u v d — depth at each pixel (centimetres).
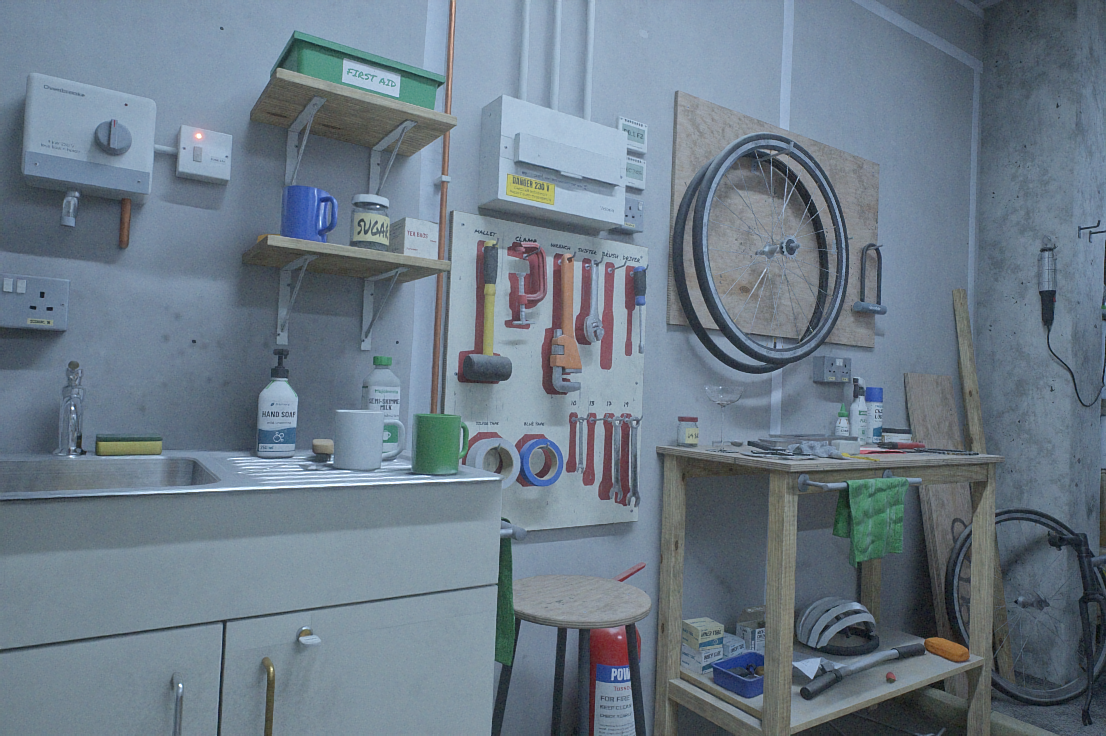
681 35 199.4
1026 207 278.2
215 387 132.7
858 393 233.0
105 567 82.5
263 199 137.5
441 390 158.3
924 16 269.9
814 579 232.0
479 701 109.8
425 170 156.2
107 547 82.6
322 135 142.7
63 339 119.7
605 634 166.6
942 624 245.4
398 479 102.6
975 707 209.4
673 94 197.6
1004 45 288.2
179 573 86.7
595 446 179.7
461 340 158.8
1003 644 258.6
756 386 216.5
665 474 191.2
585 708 130.4
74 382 115.3
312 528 95.6
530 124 160.0
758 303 201.7
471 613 109.1
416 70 130.3
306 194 120.3
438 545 105.8
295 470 112.7
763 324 216.0
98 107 115.4
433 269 132.8
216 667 89.2
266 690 89.1
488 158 160.0
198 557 87.9
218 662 89.3
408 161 154.1
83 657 81.4
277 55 139.0
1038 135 275.9
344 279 146.2
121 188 117.0
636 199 184.0
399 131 137.8
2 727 77.3
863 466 171.3
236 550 90.3
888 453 199.9
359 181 148.0
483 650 110.2
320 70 121.7
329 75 122.6
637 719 146.0
